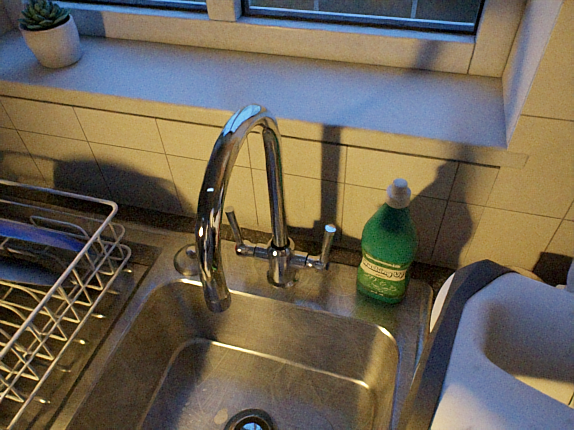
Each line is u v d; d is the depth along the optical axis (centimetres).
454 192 62.6
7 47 81.6
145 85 70.0
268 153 53.4
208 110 64.9
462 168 59.5
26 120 78.0
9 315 69.9
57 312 67.3
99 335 66.8
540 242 64.4
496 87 65.9
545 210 60.4
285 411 73.3
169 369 79.1
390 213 56.1
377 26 70.3
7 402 60.2
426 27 68.4
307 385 76.2
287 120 62.2
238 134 40.0
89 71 74.0
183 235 79.4
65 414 58.2
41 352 65.2
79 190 88.2
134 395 70.6
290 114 62.9
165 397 75.6
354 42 70.2
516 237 65.1
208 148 70.2
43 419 58.4
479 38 64.6
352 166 64.5
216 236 38.8
